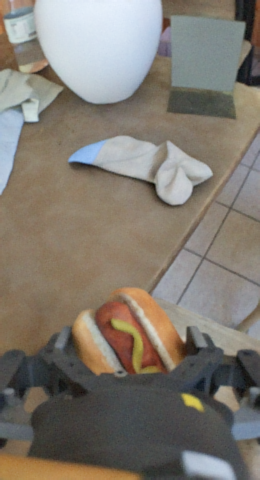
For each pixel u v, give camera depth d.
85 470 0.056
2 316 0.360
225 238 1.235
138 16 0.374
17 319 0.357
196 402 0.098
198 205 0.414
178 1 0.780
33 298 0.368
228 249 1.211
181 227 0.400
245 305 1.102
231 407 0.544
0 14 0.766
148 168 0.438
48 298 0.367
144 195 0.427
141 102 0.523
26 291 0.373
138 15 0.373
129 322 0.200
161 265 0.377
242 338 0.606
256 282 1.139
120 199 0.426
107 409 0.089
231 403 0.548
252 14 1.283
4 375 0.150
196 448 0.074
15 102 0.519
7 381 0.144
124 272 0.376
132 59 0.429
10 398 0.135
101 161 0.453
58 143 0.488
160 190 0.411
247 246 1.211
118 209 0.419
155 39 0.430
